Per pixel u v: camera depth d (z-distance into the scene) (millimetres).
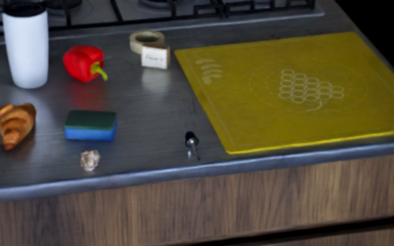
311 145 2040
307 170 2061
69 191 1935
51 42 2432
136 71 2308
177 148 2026
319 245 2163
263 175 2043
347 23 2537
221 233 2090
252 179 2042
